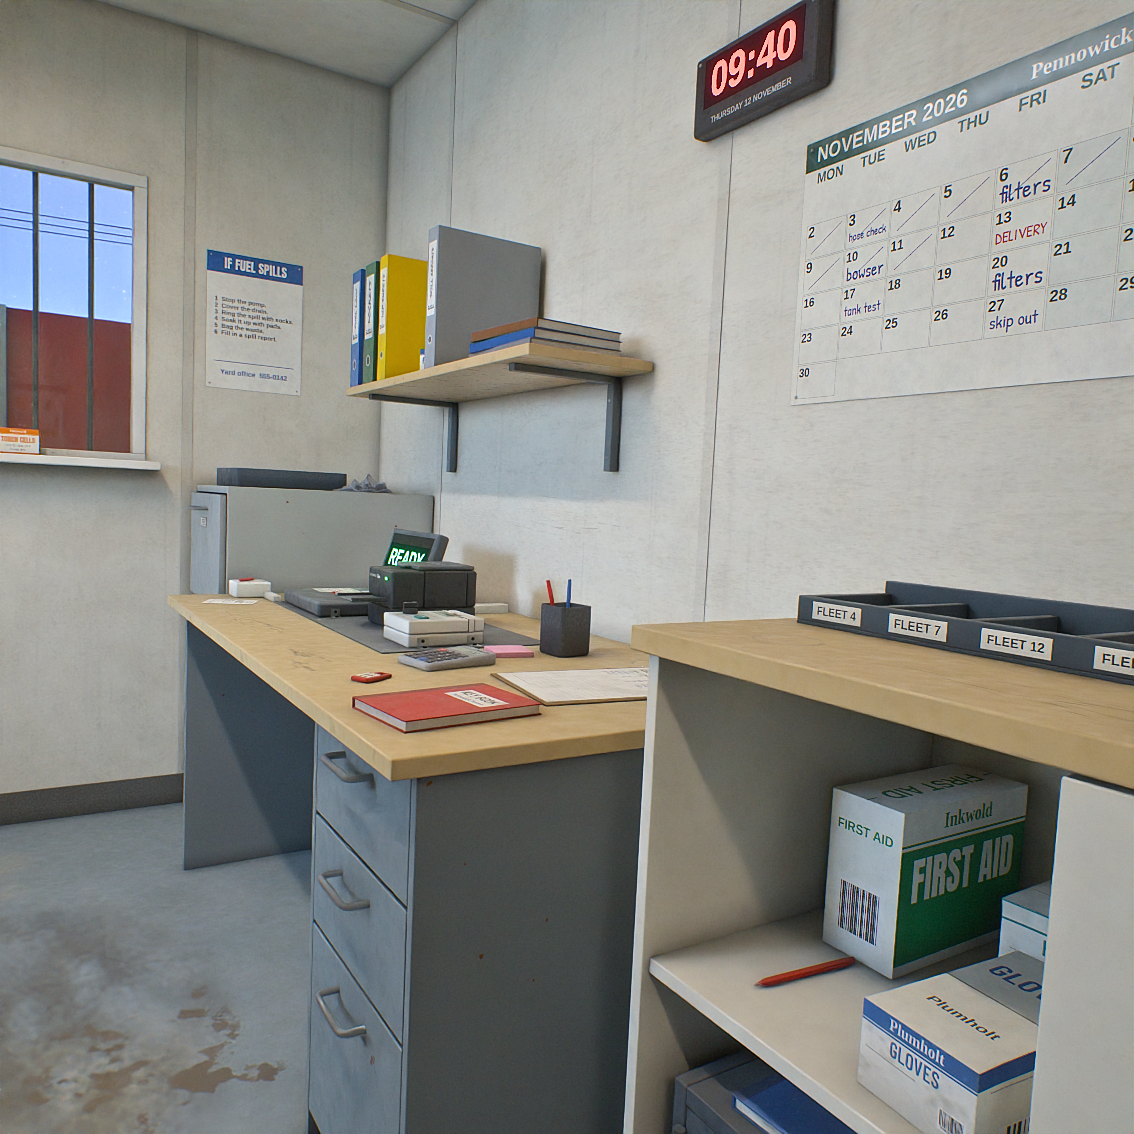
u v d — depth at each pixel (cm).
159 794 285.0
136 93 263.8
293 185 289.7
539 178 219.2
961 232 122.5
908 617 94.6
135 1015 172.7
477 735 110.4
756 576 156.4
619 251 190.8
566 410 209.0
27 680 263.0
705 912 105.9
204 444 282.7
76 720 270.8
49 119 253.0
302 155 290.3
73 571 266.7
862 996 95.7
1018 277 115.6
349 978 123.3
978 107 120.3
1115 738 56.7
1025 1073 73.3
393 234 301.5
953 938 104.9
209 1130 142.9
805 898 115.1
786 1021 90.3
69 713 269.6
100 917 210.6
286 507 249.8
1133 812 55.3
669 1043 104.8
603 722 119.8
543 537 218.2
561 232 210.7
